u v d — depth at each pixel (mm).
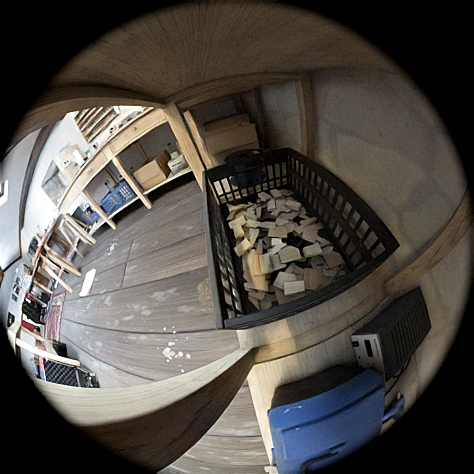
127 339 496
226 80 214
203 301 553
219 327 152
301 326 272
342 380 101
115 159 749
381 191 240
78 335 534
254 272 347
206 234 251
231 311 241
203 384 71
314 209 424
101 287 785
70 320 656
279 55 81
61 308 819
